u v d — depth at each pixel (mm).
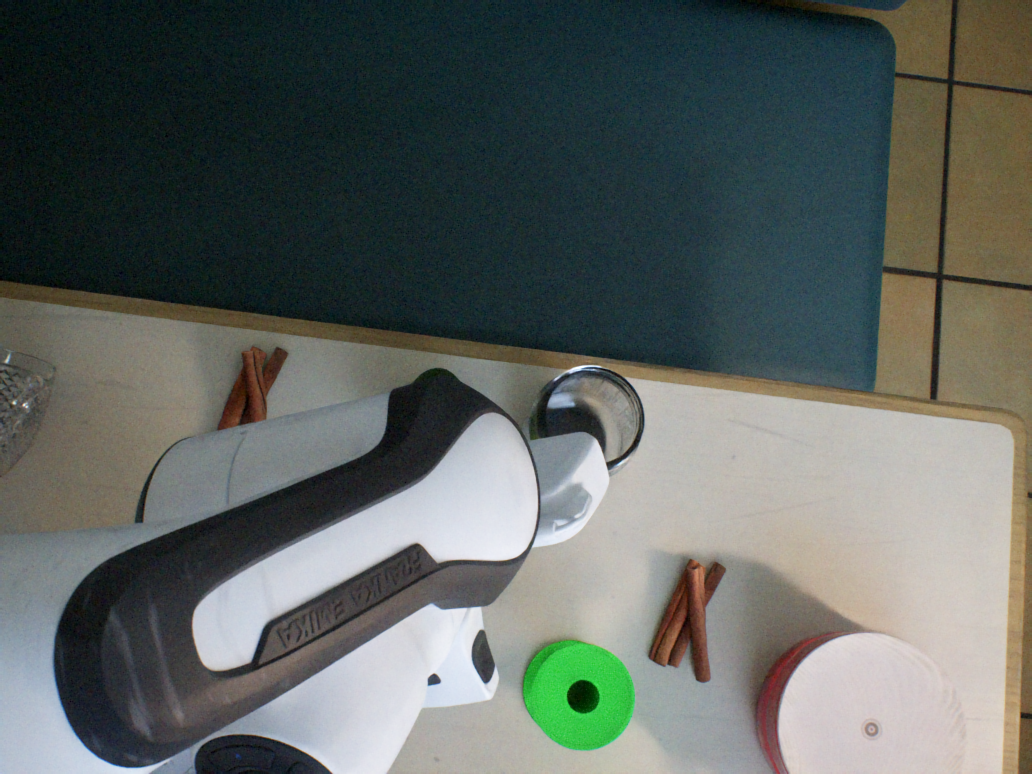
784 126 1232
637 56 1235
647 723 834
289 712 482
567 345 1178
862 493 873
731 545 860
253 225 1177
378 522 407
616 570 851
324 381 861
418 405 460
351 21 1222
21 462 837
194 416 851
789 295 1201
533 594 844
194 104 1195
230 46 1208
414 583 417
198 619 334
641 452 867
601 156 1214
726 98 1234
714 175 1218
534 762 824
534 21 1235
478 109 1214
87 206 1169
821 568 861
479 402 479
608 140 1217
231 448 497
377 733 506
